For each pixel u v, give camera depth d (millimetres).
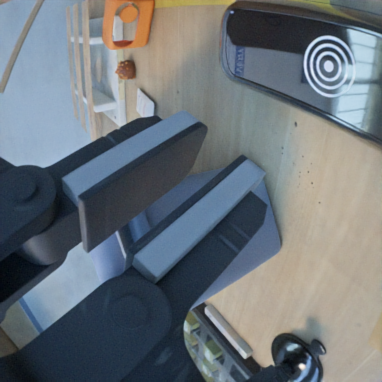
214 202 56
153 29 347
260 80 192
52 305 995
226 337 387
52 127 715
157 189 74
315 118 174
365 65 123
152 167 63
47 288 946
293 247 247
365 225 178
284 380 223
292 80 169
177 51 316
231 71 214
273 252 249
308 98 163
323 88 151
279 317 289
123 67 414
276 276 278
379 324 177
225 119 281
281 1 161
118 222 68
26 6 519
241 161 65
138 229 179
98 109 482
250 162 66
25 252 52
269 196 258
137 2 306
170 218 52
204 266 52
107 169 54
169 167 71
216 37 253
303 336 260
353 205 183
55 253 56
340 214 195
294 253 248
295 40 155
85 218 54
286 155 227
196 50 285
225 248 55
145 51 383
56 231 51
